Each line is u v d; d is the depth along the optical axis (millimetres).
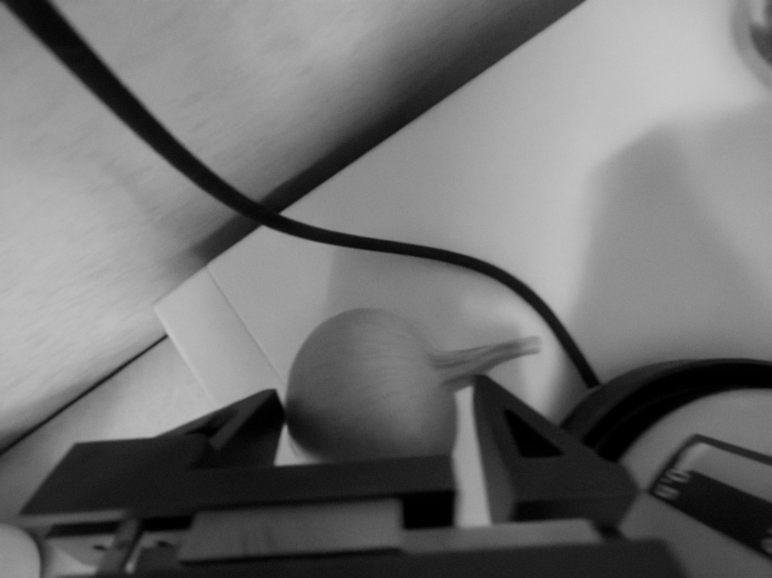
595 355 172
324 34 150
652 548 54
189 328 181
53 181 130
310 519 63
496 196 188
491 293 179
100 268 179
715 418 118
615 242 182
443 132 196
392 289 181
